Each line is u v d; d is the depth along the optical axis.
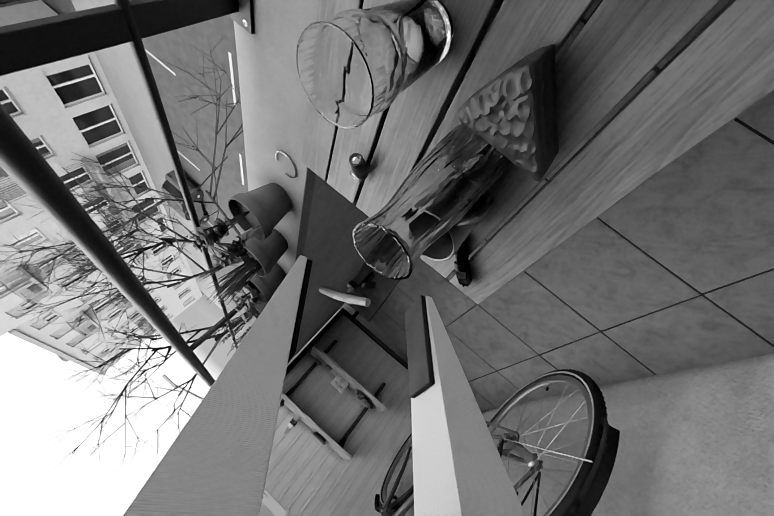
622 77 0.302
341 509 2.171
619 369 1.527
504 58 0.347
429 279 1.961
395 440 2.445
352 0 0.403
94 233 0.592
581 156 0.362
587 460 0.901
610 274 1.265
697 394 1.214
